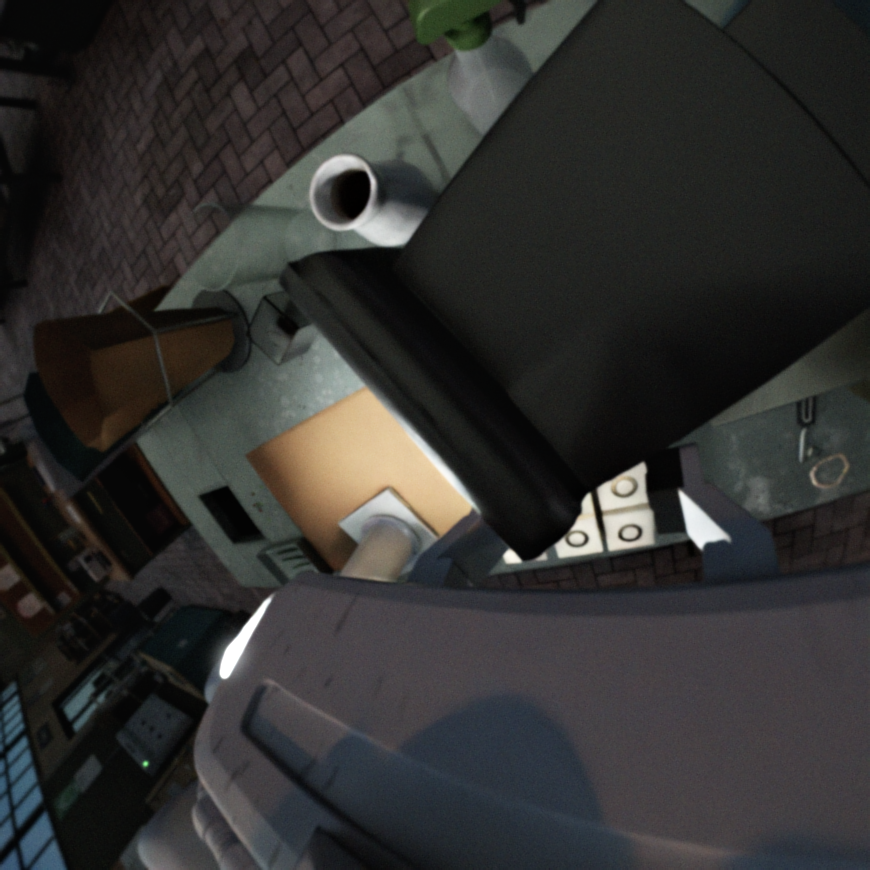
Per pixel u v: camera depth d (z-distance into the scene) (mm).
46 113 1430
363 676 70
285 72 1085
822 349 291
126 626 5407
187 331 488
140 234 1652
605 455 92
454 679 59
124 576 1544
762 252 55
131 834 1623
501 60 229
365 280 92
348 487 699
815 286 52
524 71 250
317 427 653
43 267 2103
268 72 1096
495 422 91
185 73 1160
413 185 333
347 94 1085
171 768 2209
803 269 52
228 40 1049
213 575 3241
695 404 75
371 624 82
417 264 96
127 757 2431
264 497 806
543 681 51
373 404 593
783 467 425
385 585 93
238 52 1071
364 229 337
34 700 3914
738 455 443
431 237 91
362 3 895
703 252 62
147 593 4740
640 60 50
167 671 2940
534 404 96
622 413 85
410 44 946
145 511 2070
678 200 60
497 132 71
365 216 290
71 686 4094
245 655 96
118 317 400
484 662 59
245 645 100
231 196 1405
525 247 80
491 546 111
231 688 86
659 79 50
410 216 349
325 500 738
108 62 1185
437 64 340
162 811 216
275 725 71
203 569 3268
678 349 72
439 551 104
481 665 59
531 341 90
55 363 401
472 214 83
